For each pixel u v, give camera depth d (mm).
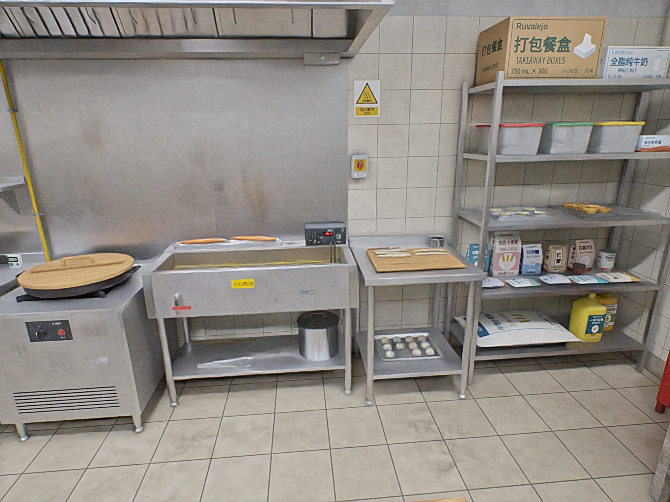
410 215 2608
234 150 2389
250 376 2605
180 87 2262
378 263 2195
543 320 2626
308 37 2112
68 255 2488
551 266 2617
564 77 2046
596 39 2004
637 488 1750
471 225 2666
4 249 2443
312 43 2109
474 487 1769
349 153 2456
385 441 2040
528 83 1981
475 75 2385
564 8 2318
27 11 1908
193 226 2503
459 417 2201
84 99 2238
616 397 2342
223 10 1972
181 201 2451
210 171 2413
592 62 2036
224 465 1910
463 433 2085
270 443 2040
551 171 2603
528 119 2490
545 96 2457
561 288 2378
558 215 2320
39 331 1862
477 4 2271
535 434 2069
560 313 2931
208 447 2021
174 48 2059
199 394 2434
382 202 2566
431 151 2496
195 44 2062
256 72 2273
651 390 2398
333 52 2142
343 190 2518
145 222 2469
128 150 2337
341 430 2121
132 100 2260
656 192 2492
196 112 2308
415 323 2850
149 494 1763
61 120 2259
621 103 2511
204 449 2009
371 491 1758
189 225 2499
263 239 2478
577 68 2038
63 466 1920
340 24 2070
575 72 2043
